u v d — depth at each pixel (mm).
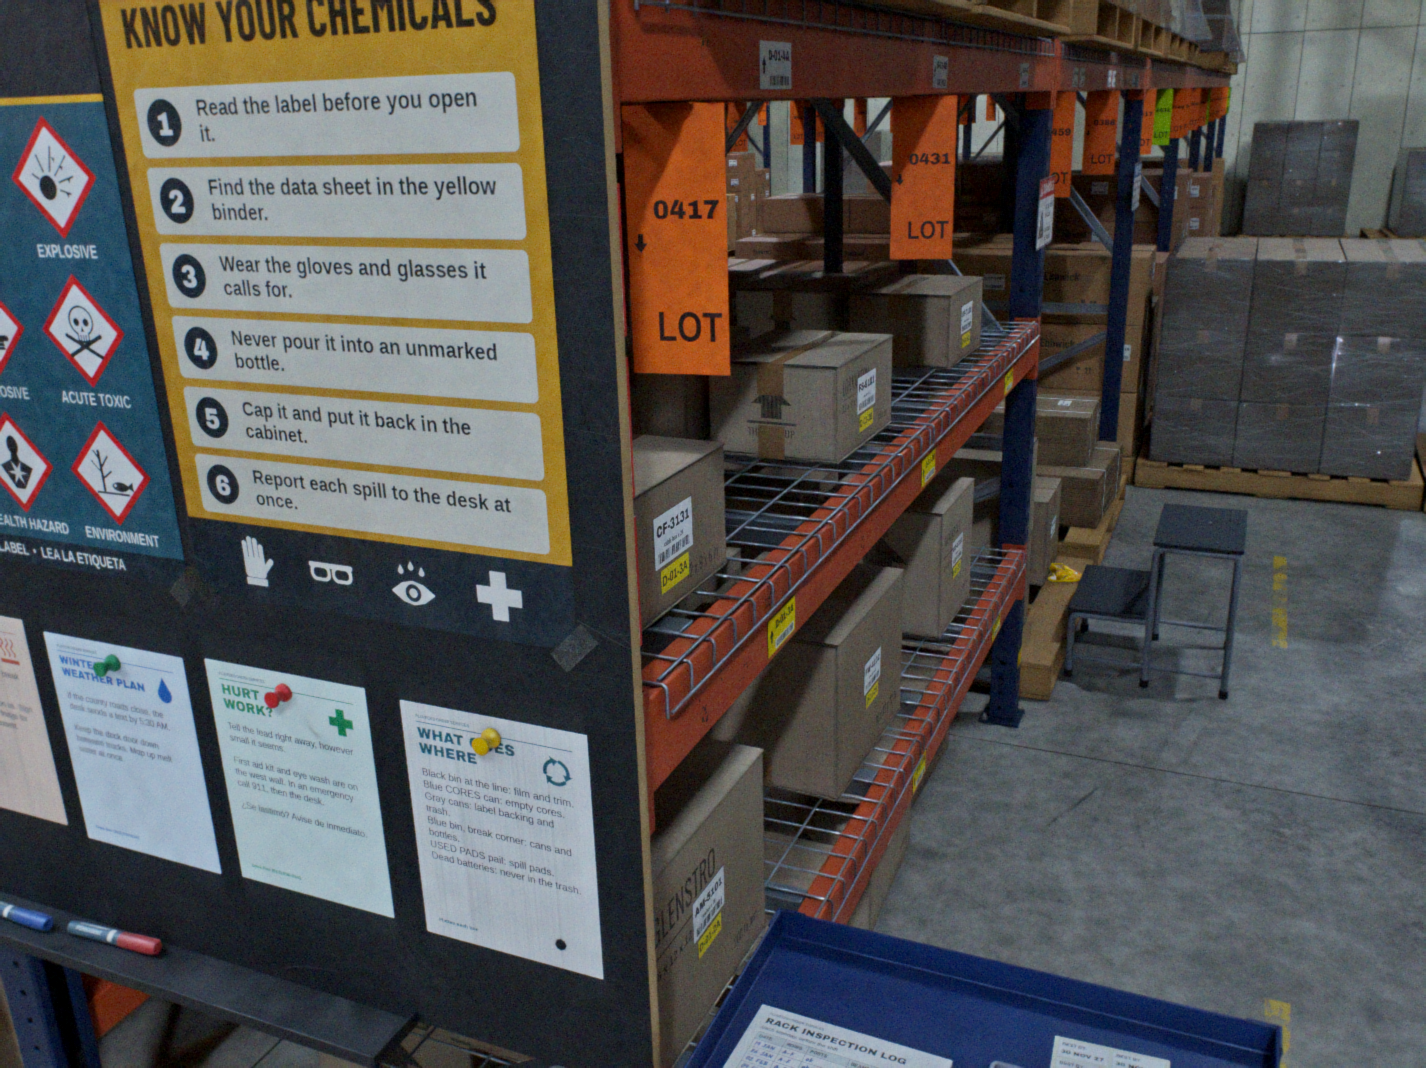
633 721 1155
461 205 1057
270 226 1145
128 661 1420
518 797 1242
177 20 1116
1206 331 5743
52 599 1441
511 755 1228
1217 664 4166
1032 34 2860
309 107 1088
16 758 1566
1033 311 3409
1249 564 5029
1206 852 3144
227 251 1175
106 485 1343
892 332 2834
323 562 1250
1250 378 5730
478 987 1354
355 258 1118
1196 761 3570
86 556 1392
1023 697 3982
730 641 1519
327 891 1404
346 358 1157
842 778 2354
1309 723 3762
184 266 1202
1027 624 4218
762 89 1427
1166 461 5996
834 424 2086
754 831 1890
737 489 3149
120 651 1420
